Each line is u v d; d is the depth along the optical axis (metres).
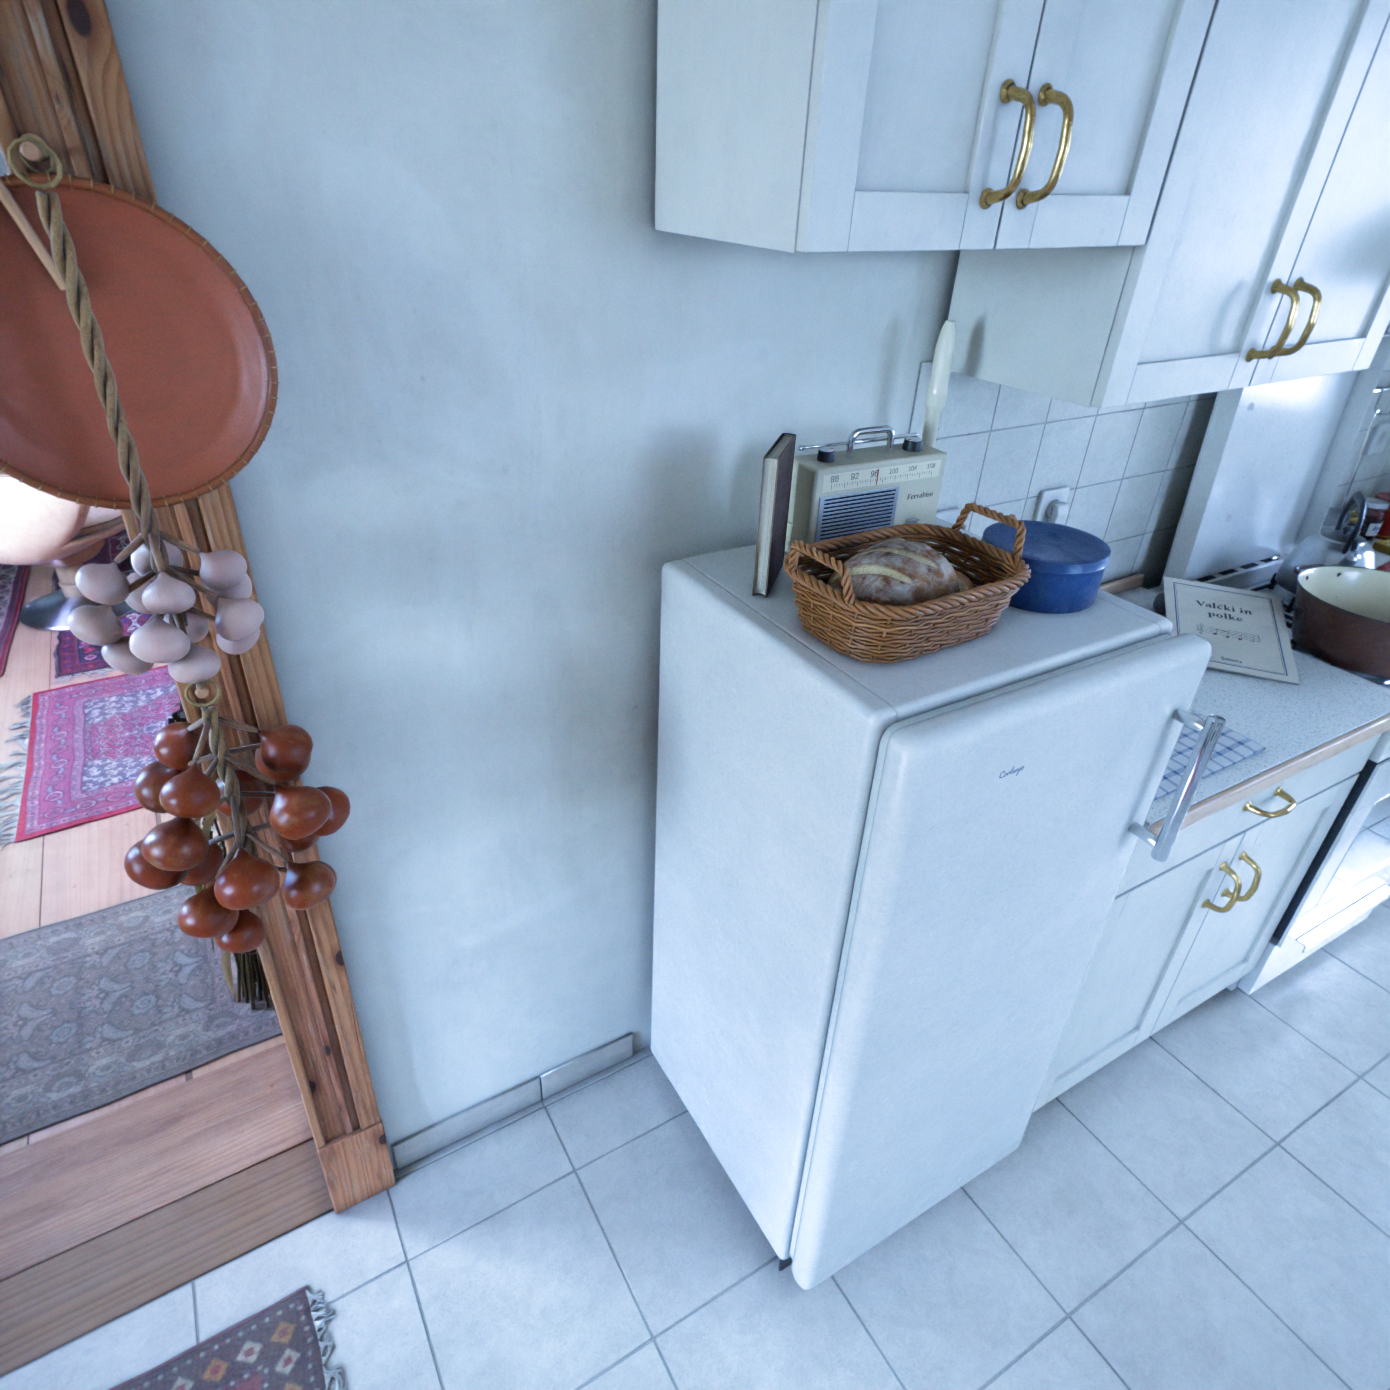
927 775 0.962
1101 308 1.221
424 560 1.194
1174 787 1.420
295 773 1.114
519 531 1.246
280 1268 1.599
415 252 1.017
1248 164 1.189
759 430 1.376
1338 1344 1.573
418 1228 1.663
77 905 2.323
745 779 1.262
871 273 1.348
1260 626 1.867
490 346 1.108
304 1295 1.560
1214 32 1.043
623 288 1.160
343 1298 1.562
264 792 1.070
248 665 1.110
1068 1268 1.651
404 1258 1.618
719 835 1.378
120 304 0.870
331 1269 1.600
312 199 0.945
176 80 0.851
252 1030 2.008
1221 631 1.855
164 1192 1.704
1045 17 0.919
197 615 0.950
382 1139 1.646
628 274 1.155
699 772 1.387
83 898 2.344
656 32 1.041
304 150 0.923
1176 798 1.224
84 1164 1.746
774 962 1.319
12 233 0.809
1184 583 1.983
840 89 0.841
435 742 1.339
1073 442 1.778
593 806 1.572
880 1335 1.544
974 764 1.001
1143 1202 1.762
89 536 3.398
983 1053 1.428
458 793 1.406
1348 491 2.342
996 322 1.371
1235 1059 2.056
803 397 1.390
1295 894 2.008
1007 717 1.001
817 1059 1.287
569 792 1.527
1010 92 0.927
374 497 1.121
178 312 0.891
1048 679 1.072
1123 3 0.970
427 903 1.479
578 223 1.094
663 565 1.334
